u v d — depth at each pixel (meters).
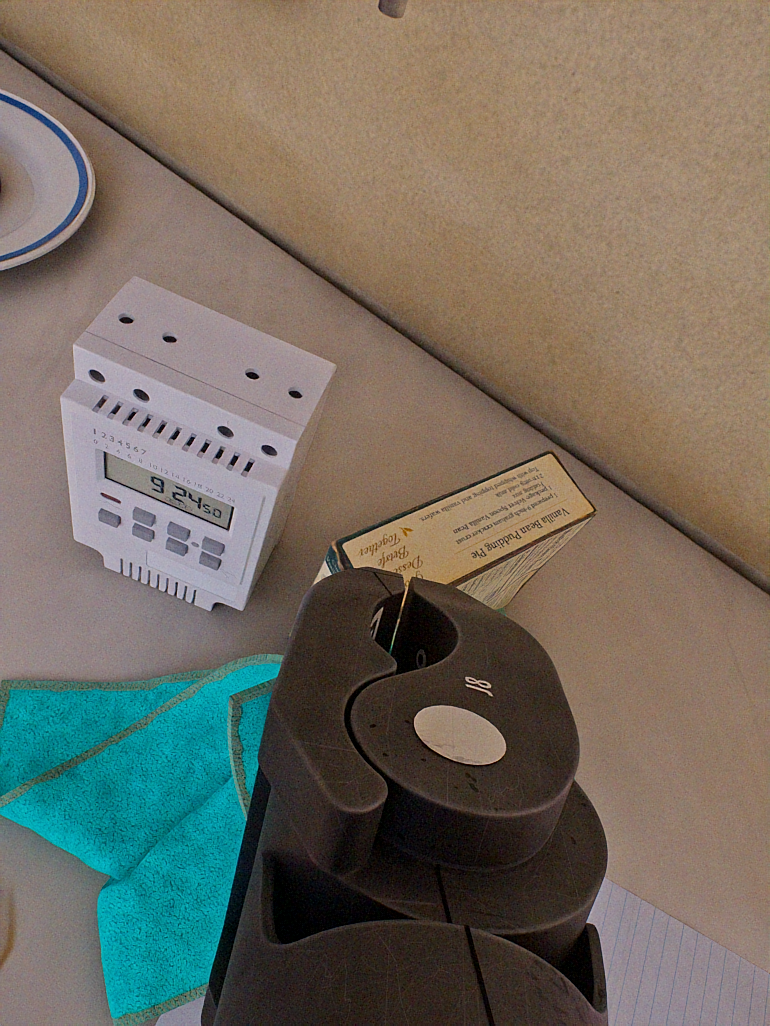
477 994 0.104
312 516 0.376
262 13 0.399
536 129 0.357
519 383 0.453
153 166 0.486
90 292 0.415
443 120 0.380
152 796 0.277
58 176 0.437
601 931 0.306
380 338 0.457
